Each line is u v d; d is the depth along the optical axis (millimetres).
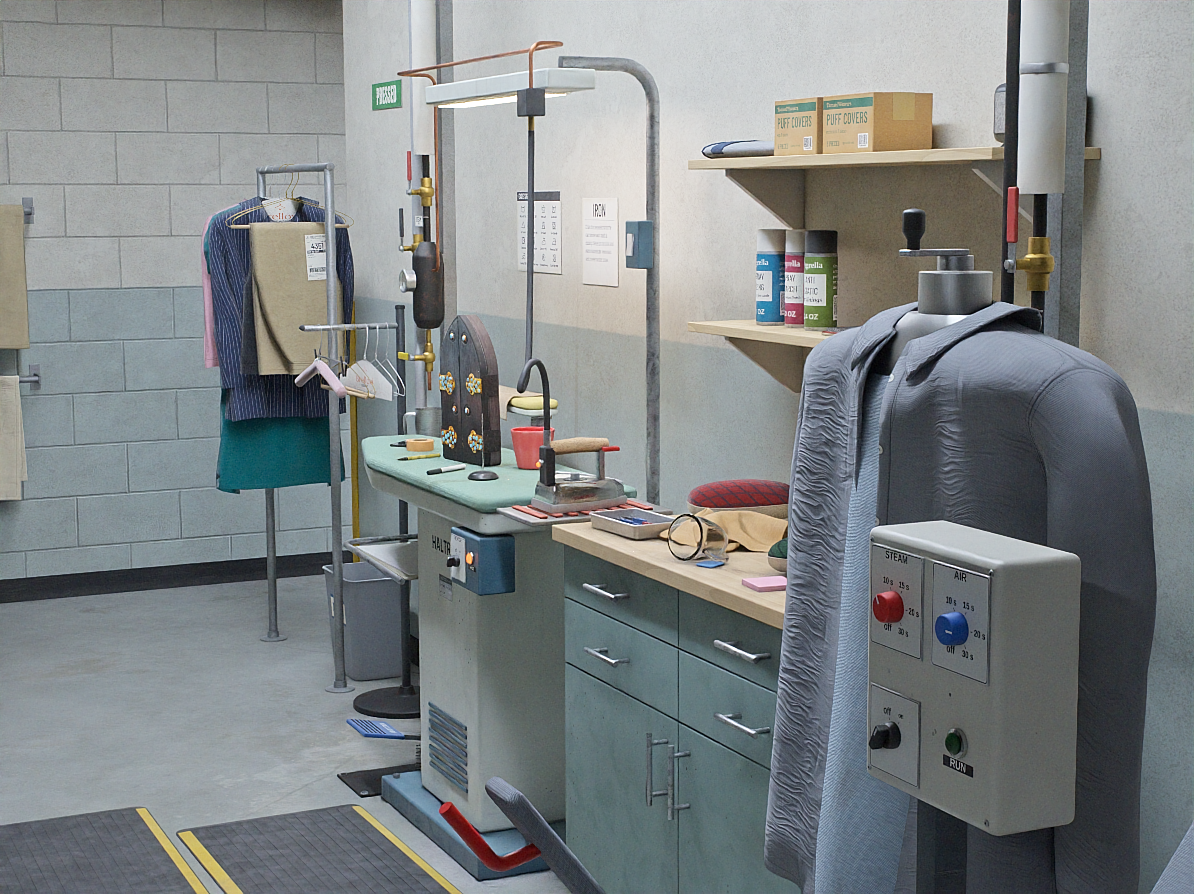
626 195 4800
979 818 1858
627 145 4779
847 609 2379
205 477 7776
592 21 4922
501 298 5591
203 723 5761
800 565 2491
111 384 7575
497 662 4523
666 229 4613
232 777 5222
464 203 5817
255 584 7830
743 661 3345
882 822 2307
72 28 7362
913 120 3511
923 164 3541
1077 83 2902
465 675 4585
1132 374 3136
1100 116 3172
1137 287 3113
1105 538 2065
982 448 2177
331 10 7780
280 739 5585
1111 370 2174
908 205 3686
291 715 5843
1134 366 3131
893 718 1981
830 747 2410
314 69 7777
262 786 5140
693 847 3561
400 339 5803
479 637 4499
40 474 7499
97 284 7509
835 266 3751
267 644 6775
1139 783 2128
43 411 7476
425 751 4880
